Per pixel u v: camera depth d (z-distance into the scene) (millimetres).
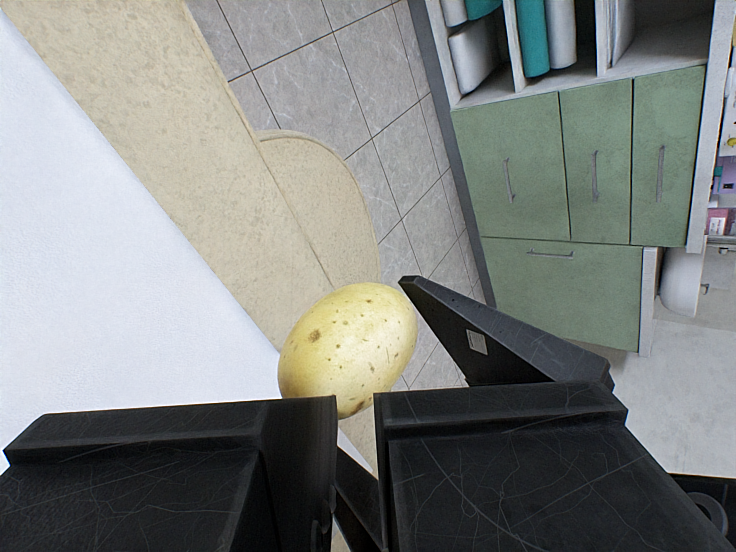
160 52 191
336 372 132
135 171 188
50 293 167
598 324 1728
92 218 175
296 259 269
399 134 1425
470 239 1935
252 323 245
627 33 1225
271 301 257
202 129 211
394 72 1365
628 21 1216
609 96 1151
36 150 158
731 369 1800
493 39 1650
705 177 1134
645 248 1386
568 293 1712
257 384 253
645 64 1108
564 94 1216
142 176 191
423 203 1595
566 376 162
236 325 237
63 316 171
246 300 242
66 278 171
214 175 218
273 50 996
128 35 180
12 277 157
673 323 2086
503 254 1782
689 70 1013
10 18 150
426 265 1666
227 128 222
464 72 1415
